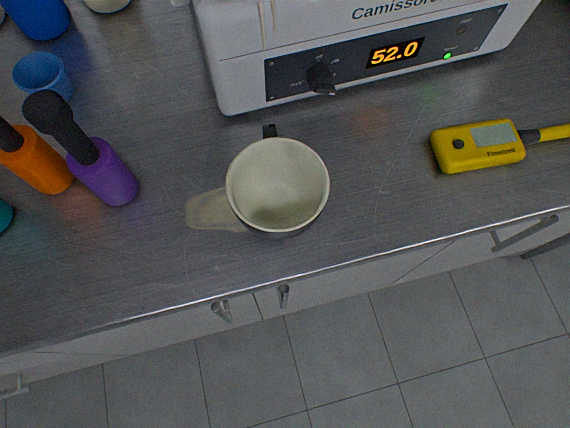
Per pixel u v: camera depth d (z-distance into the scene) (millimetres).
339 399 1227
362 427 1199
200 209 480
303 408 1217
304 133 520
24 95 539
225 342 1286
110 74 552
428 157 508
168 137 516
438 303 1336
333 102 538
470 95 543
